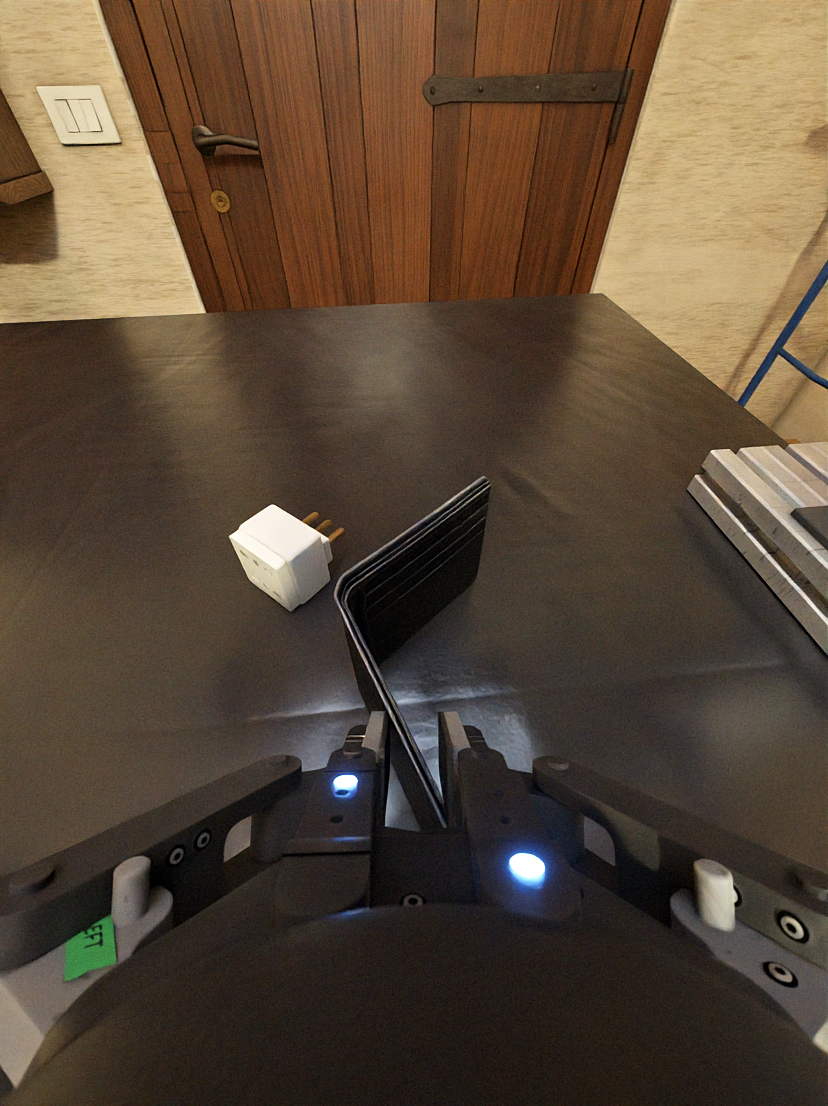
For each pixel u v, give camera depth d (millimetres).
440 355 527
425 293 1129
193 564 302
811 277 1175
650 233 1061
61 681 244
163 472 375
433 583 238
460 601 278
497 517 331
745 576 288
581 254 1093
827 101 908
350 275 1082
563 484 356
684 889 71
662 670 244
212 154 894
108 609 277
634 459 378
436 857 70
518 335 565
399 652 253
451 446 396
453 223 1020
